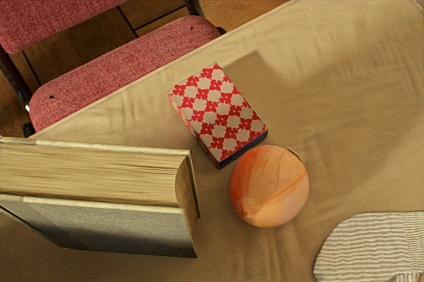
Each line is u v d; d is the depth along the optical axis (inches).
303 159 22.12
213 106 21.78
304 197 19.09
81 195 13.11
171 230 15.12
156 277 19.57
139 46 36.79
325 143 22.51
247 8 61.33
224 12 60.85
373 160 22.31
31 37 33.30
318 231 20.79
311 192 21.50
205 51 24.14
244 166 18.87
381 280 19.53
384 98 23.70
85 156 13.58
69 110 34.04
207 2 61.32
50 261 19.52
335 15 25.57
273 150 19.22
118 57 36.26
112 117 22.36
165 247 17.99
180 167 13.88
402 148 22.65
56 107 34.13
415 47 25.07
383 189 21.76
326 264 19.77
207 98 21.93
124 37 58.43
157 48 36.63
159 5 60.68
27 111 36.72
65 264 19.52
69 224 15.20
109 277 19.44
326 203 21.33
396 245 20.44
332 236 20.45
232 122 21.52
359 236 20.58
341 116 23.14
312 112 23.13
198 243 20.26
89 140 21.82
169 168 13.60
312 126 22.83
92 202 12.94
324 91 23.64
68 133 21.89
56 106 34.16
